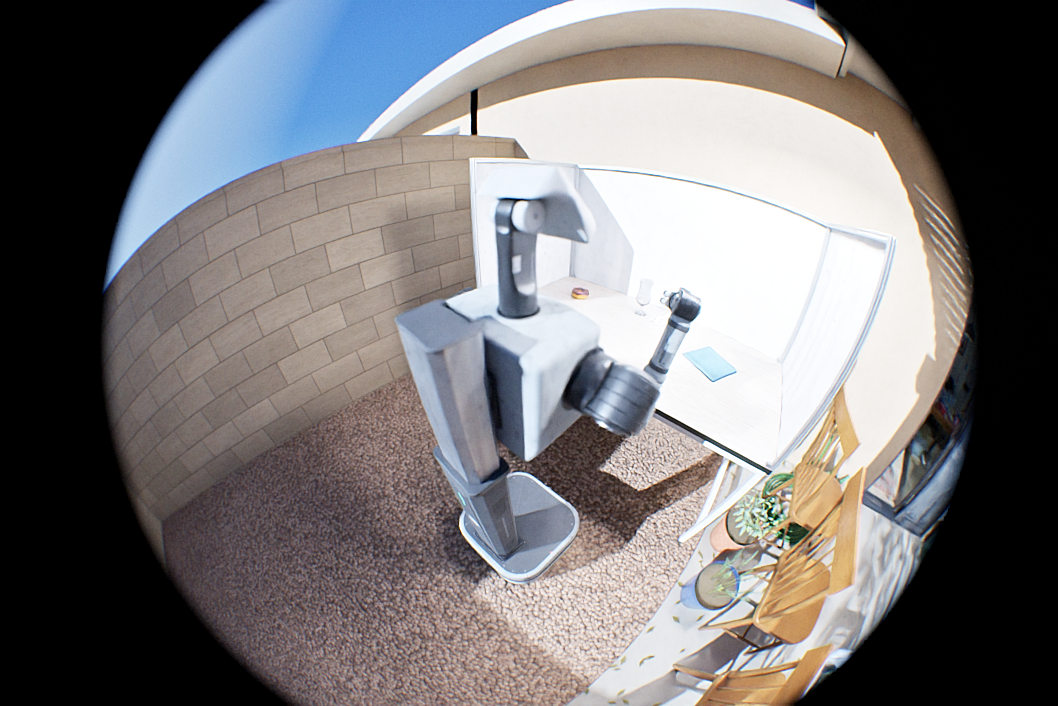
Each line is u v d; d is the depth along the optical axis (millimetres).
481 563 1019
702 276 1259
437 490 1343
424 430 1698
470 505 572
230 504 784
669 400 897
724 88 777
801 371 736
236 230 756
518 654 628
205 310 718
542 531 969
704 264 1224
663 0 394
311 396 1532
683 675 406
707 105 913
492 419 478
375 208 1432
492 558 858
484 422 441
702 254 1210
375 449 1520
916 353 404
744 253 1042
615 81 1163
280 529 857
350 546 950
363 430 1635
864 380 788
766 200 831
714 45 605
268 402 1247
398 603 761
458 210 1905
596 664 568
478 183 1083
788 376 875
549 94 1502
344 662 351
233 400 1000
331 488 1215
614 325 1325
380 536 1049
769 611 367
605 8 583
